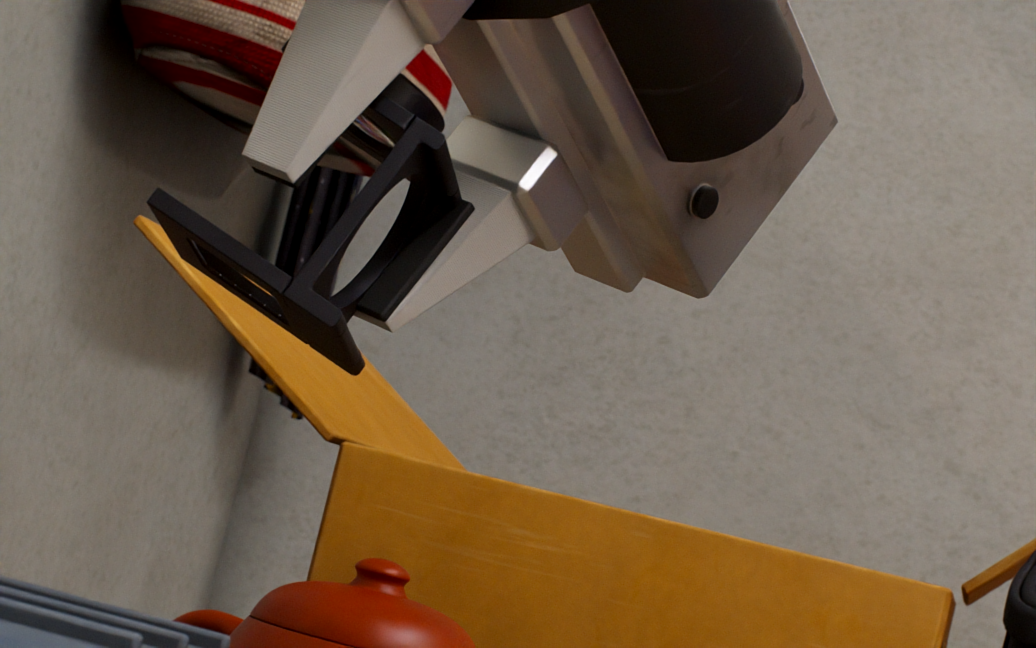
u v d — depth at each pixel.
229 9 1.324
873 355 1.770
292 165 0.434
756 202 0.506
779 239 1.789
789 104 0.478
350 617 0.759
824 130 0.516
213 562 1.816
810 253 1.785
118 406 1.553
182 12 1.333
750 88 0.469
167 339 1.613
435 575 0.909
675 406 1.788
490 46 0.460
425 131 0.444
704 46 0.458
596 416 1.796
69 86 1.367
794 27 0.498
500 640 0.903
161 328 1.597
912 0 1.793
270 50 1.330
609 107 0.465
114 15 1.406
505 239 0.476
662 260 0.501
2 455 1.391
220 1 1.325
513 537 0.906
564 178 0.478
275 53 1.332
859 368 1.771
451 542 0.909
